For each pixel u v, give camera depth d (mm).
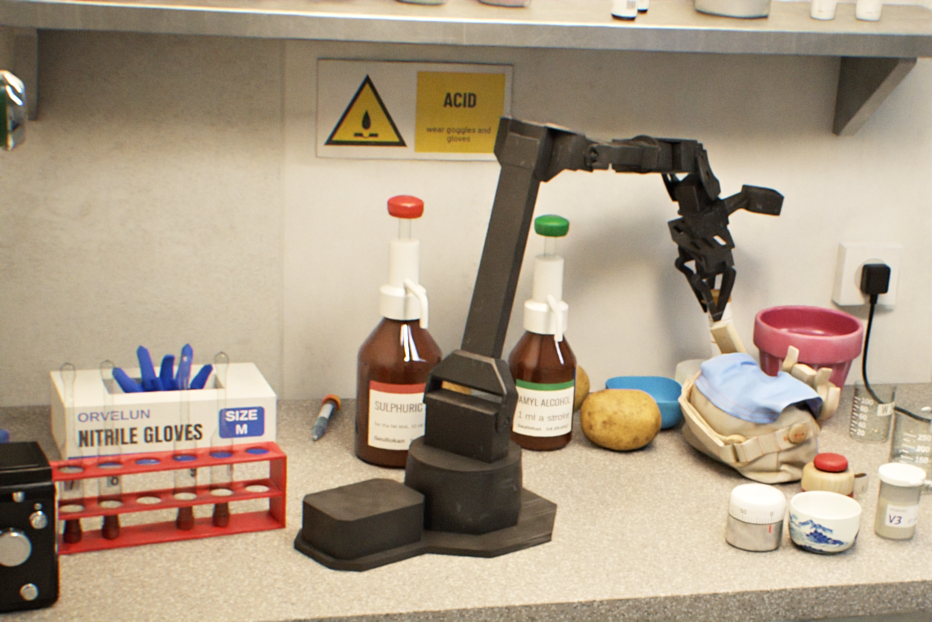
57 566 1900
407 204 2228
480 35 2231
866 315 2766
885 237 2729
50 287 2415
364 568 2048
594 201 2581
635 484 2334
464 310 2584
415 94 2453
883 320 2778
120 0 2125
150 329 2470
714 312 2502
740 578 2108
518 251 2120
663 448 2453
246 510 2171
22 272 2399
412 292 2232
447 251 2547
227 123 2403
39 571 1893
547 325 2360
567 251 2596
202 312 2482
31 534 1876
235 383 2327
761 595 2090
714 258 2419
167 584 1985
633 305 2654
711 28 2309
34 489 1863
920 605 2157
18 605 1898
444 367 2147
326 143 2444
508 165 2119
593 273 2619
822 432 2553
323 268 2506
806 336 2511
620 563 2119
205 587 1985
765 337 2542
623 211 2598
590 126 2541
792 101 2611
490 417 2117
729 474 2388
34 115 2306
